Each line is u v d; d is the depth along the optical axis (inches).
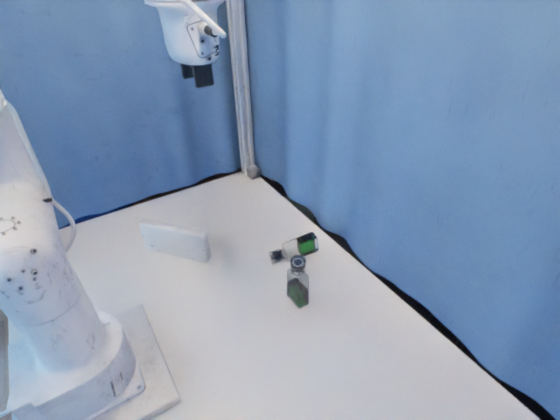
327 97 26.06
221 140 38.47
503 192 17.77
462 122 18.46
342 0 21.80
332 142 27.34
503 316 19.53
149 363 21.82
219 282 27.68
